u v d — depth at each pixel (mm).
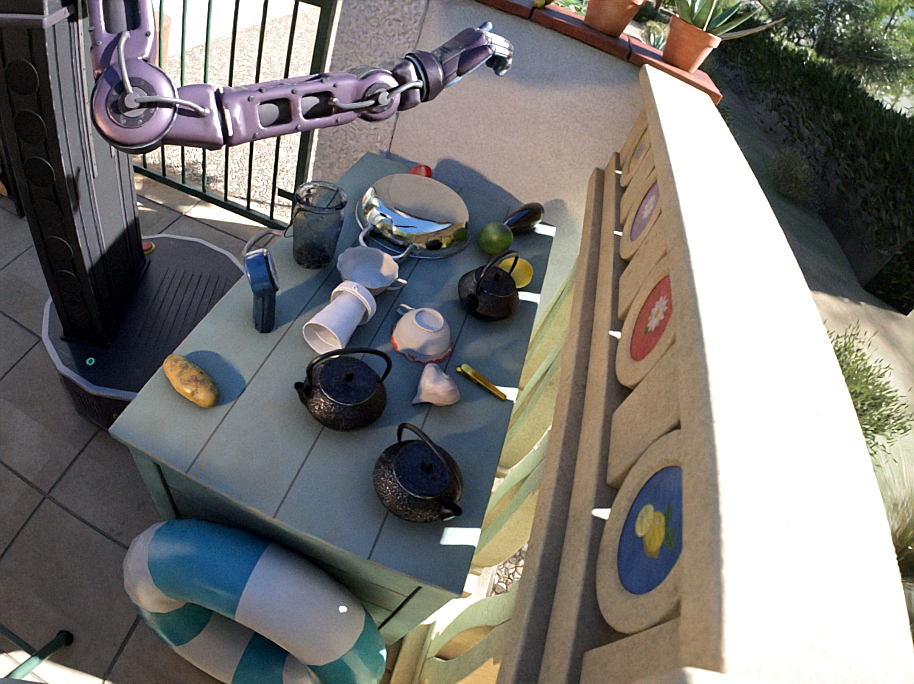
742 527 222
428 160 1289
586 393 621
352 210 1044
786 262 465
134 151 452
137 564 609
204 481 576
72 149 679
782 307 393
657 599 298
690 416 292
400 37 1086
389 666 906
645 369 501
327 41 1183
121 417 593
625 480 435
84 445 1016
